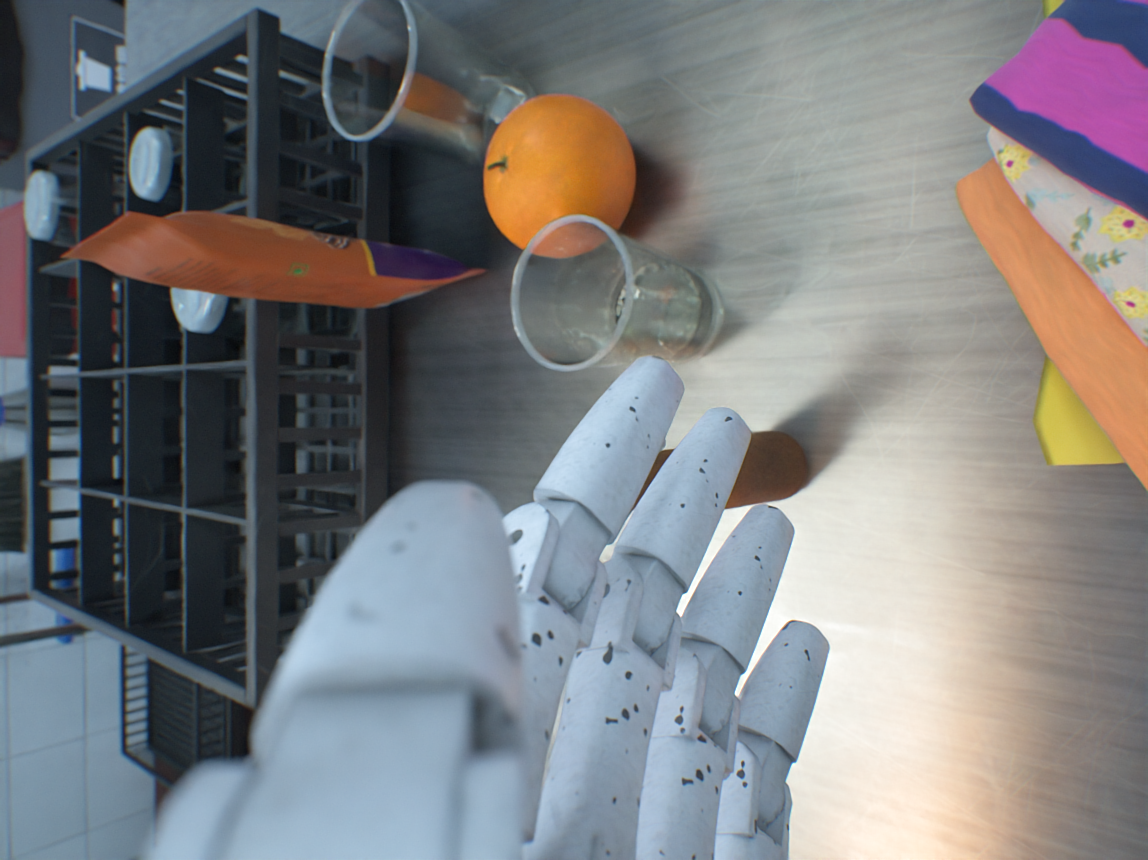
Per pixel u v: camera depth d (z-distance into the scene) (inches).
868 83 12.47
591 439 4.46
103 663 95.48
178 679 90.10
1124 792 10.44
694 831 4.35
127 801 97.94
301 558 22.38
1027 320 11.12
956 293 11.71
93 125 23.19
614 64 15.65
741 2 13.87
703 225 14.41
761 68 13.64
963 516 11.69
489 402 18.02
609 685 4.23
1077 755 10.78
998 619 11.40
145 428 22.70
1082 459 10.32
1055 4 10.52
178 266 13.55
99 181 24.92
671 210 14.85
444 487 2.42
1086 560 10.70
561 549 4.14
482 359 18.15
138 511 22.60
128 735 92.85
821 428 13.04
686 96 14.61
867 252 12.52
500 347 17.77
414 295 17.74
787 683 5.43
